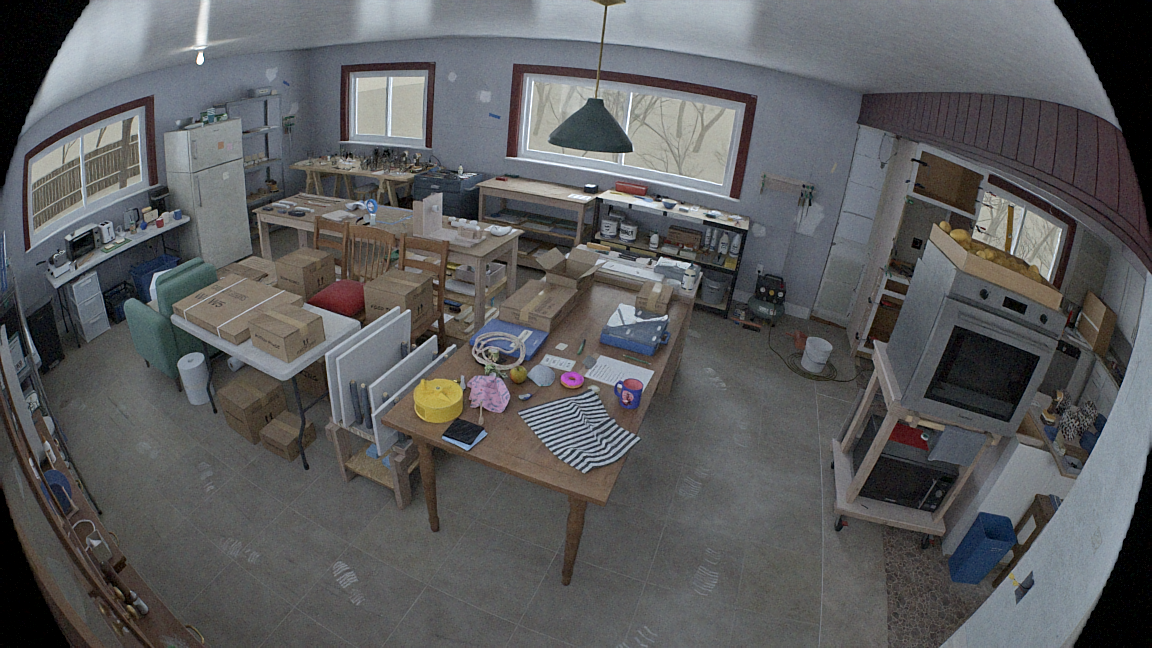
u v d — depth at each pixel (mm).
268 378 2831
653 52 4445
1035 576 787
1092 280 3356
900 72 1848
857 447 2775
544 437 1963
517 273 5292
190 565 1844
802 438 3300
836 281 4781
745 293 5199
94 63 1332
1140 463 397
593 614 2064
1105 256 3129
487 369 2253
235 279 2821
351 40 4720
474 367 2342
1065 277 3568
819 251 4723
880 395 2742
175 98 3996
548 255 3193
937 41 994
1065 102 728
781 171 4531
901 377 2203
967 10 614
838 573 2281
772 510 2695
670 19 2168
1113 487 539
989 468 2140
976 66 1038
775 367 4121
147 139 3837
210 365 2742
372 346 2383
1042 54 538
